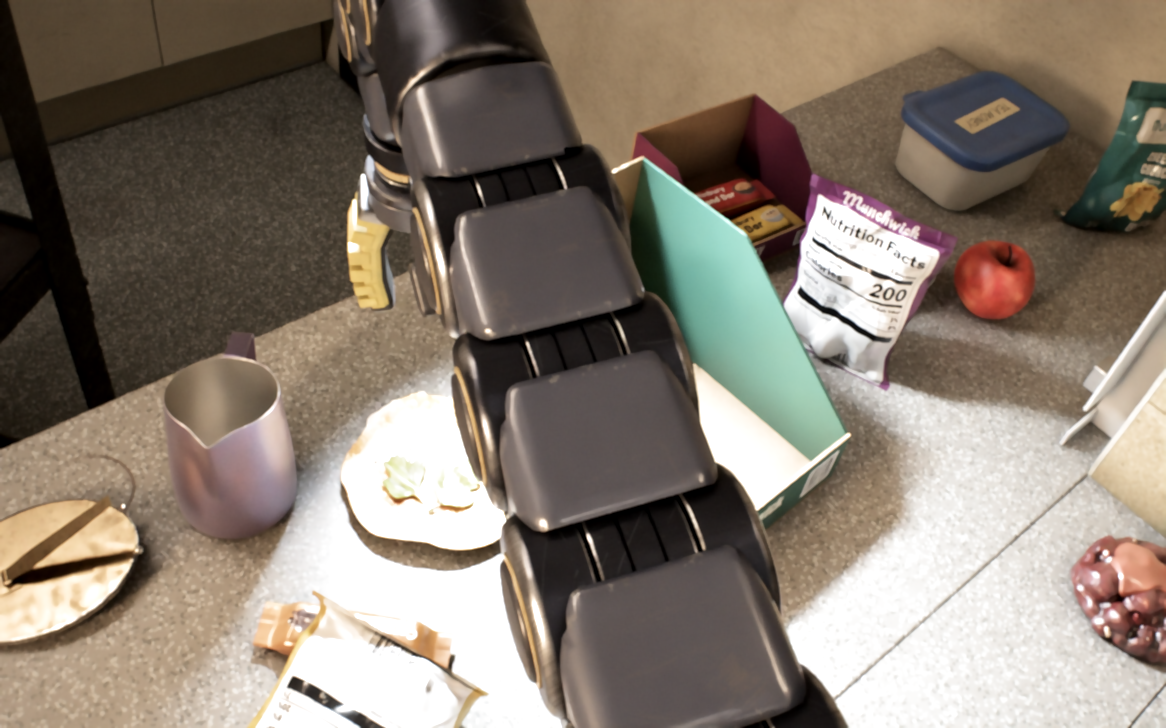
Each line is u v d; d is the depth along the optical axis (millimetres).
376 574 738
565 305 290
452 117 318
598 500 263
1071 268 1075
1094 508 867
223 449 669
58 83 2224
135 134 2431
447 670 652
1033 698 743
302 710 616
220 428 770
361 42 444
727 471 277
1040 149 1093
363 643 648
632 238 897
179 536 736
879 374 924
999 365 964
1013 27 1262
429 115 319
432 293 314
